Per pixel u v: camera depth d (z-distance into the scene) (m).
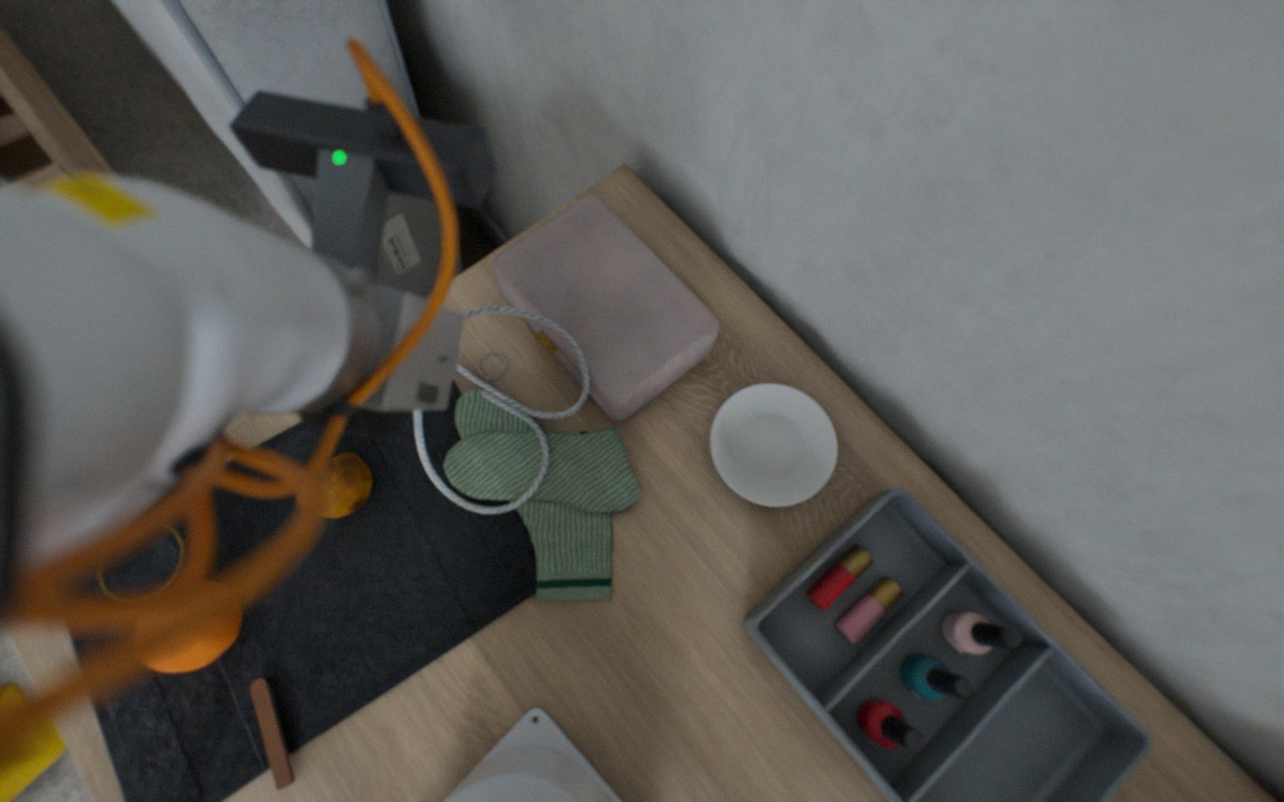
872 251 0.413
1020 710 0.444
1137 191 0.259
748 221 0.513
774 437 0.500
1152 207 0.258
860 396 0.552
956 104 0.296
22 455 0.090
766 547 0.480
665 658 0.453
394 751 0.431
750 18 0.366
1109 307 0.302
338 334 0.239
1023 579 0.476
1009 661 0.446
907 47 0.298
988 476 0.473
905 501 0.462
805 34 0.341
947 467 0.512
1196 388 0.295
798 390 0.495
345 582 0.463
